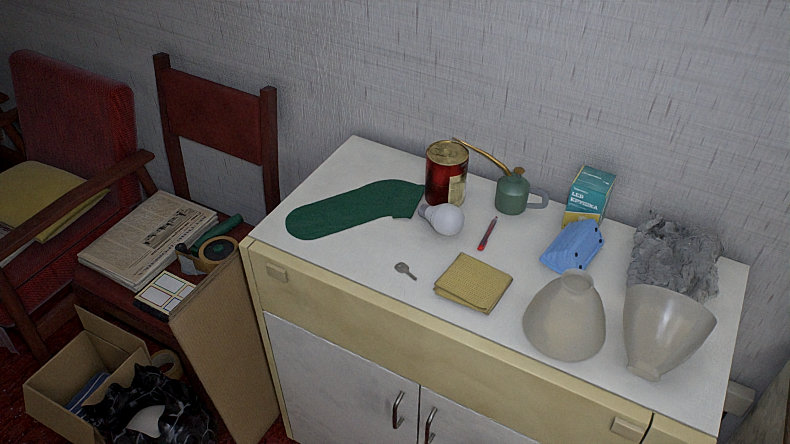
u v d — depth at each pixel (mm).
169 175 1949
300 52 1346
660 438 872
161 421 1382
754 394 1272
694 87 970
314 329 1190
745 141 982
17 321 1540
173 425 1395
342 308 1090
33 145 1875
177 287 1493
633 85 1017
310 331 1204
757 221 1054
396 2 1147
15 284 1567
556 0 995
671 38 943
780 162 974
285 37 1341
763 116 945
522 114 1159
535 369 935
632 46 979
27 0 1750
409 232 1156
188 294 1390
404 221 1178
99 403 1386
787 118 929
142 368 1373
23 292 1574
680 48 945
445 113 1248
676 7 912
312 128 1477
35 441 1702
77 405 1686
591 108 1080
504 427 1063
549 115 1131
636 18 950
